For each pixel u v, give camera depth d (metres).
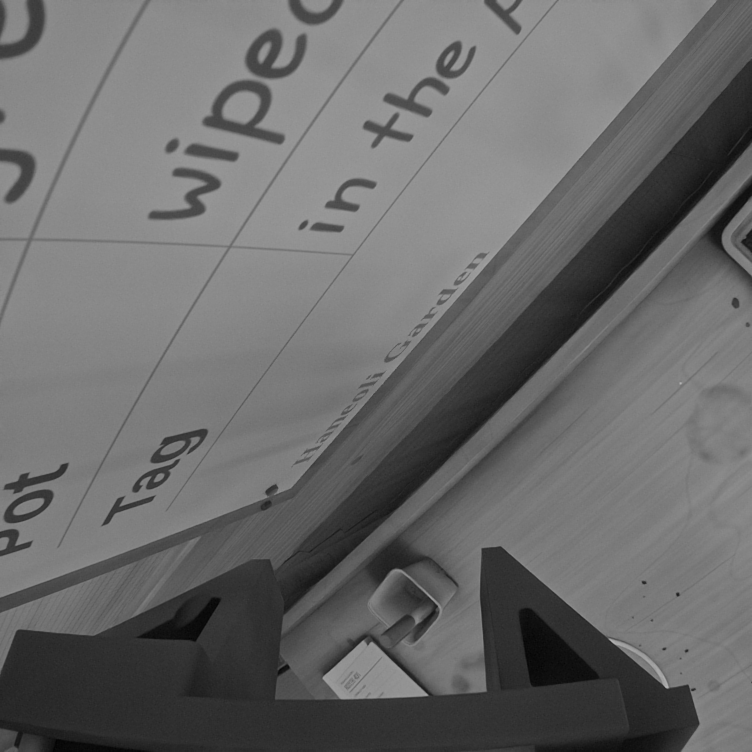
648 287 0.551
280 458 0.363
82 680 0.079
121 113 0.118
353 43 0.146
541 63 0.209
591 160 0.323
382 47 0.153
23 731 0.075
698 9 0.252
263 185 0.168
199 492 0.318
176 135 0.133
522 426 0.680
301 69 0.142
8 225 0.119
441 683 0.771
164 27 0.108
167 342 0.196
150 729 0.073
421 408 0.554
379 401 0.450
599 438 0.638
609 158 0.372
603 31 0.217
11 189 0.113
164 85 0.120
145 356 0.193
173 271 0.171
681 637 0.609
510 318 0.517
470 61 0.182
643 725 0.090
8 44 0.088
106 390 0.192
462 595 0.741
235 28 0.120
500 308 0.472
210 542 0.445
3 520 0.205
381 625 0.808
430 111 0.191
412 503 0.691
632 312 0.606
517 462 0.687
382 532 0.716
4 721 0.074
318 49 0.140
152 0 0.101
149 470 0.258
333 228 0.210
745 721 0.574
